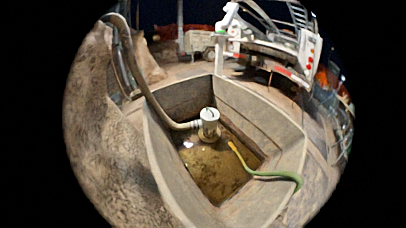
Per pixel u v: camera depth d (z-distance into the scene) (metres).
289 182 0.107
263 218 0.058
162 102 0.487
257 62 1.222
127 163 0.151
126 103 1.035
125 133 0.227
